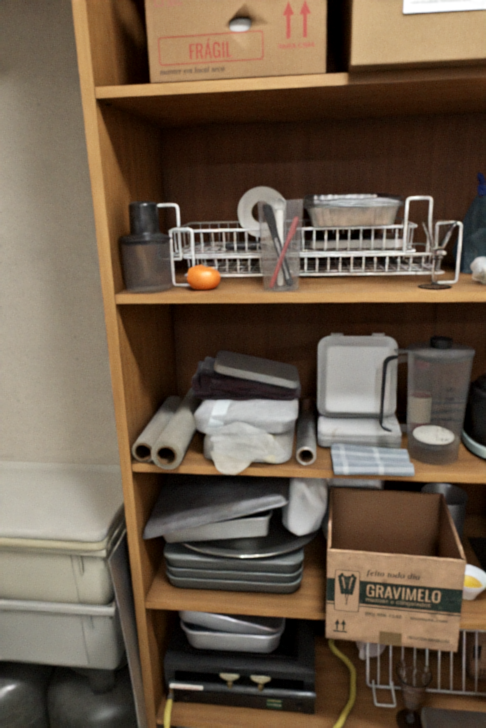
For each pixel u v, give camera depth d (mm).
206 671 1462
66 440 1786
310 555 1508
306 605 1324
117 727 1612
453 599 1140
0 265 1636
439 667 1508
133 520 1281
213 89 990
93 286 1620
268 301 1093
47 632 1573
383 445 1265
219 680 1556
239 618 1543
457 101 1171
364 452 1223
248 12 949
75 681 1687
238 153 1448
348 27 958
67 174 1533
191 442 1343
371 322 1537
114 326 1145
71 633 1563
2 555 1507
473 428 1220
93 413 1745
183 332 1613
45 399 1751
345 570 1164
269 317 1568
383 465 1154
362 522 1421
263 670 1437
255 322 1578
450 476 1156
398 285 1138
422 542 1408
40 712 1772
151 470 1239
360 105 1186
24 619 1566
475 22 872
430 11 874
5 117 1508
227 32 962
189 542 1373
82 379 1714
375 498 1392
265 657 1471
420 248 1463
